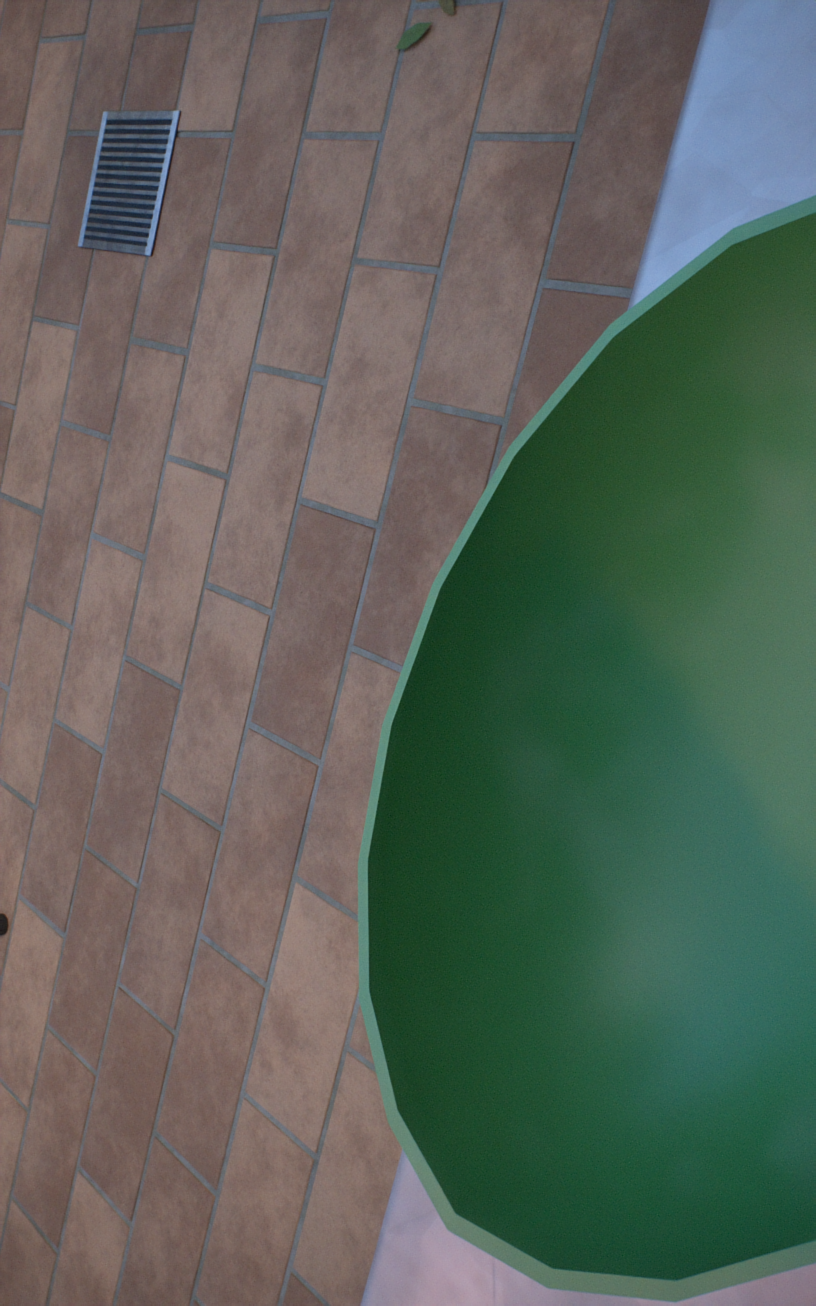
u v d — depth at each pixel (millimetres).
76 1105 1744
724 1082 111
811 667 121
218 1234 1514
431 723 121
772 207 130
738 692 124
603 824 126
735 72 133
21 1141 1845
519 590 122
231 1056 1513
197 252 1638
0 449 1981
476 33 1310
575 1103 115
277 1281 1436
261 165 1551
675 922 122
